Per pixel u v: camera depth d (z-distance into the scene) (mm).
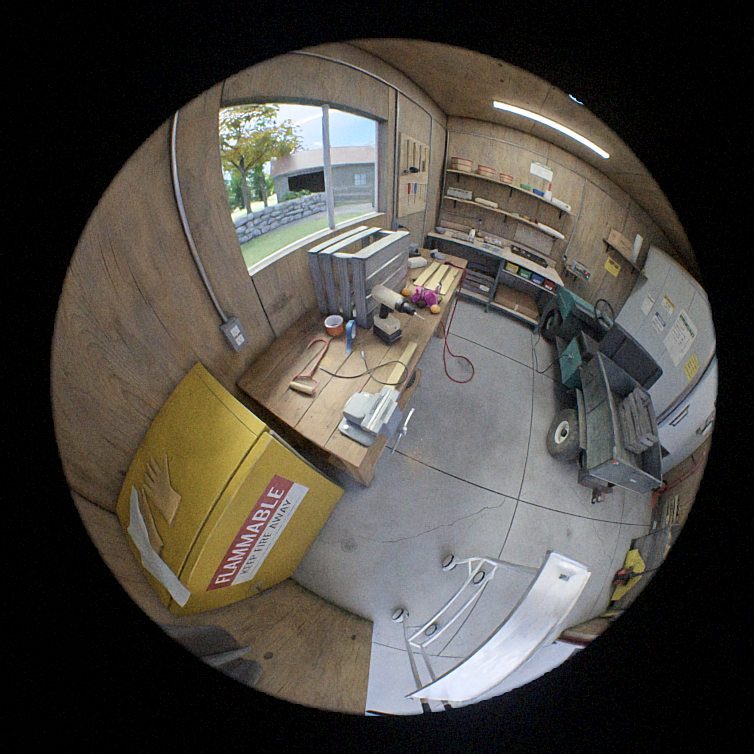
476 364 2018
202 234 375
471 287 2536
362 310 879
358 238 832
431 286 1195
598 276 1592
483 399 1773
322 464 1431
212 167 238
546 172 1077
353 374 803
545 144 733
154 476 291
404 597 845
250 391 747
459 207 2136
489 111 610
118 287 168
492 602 725
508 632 191
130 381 293
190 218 301
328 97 279
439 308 1021
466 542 1075
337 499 1186
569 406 1695
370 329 959
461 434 1580
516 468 1377
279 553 620
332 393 751
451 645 504
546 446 1461
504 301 2353
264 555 502
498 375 1938
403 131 816
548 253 1910
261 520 451
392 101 500
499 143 1100
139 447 330
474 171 1614
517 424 1612
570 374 1443
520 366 2017
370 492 1321
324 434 657
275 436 459
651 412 671
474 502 1251
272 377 790
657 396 731
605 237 1135
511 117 552
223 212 396
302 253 835
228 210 408
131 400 303
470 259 2670
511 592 744
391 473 1406
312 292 1030
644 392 830
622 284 1337
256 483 402
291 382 746
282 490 527
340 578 929
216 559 268
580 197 1018
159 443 361
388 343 882
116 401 238
